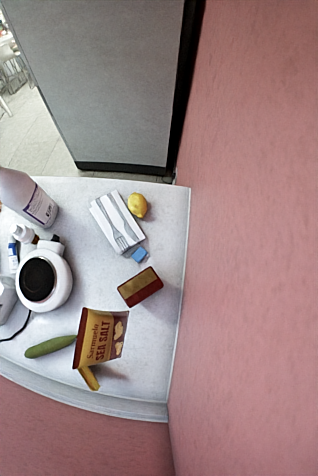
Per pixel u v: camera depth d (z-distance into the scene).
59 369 0.365
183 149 0.881
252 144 0.141
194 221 0.402
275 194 0.107
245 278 0.139
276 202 0.105
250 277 0.131
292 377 0.060
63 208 0.489
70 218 0.481
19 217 0.480
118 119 0.970
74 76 0.667
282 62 0.075
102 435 0.215
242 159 0.165
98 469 0.131
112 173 1.550
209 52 0.312
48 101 0.808
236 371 0.115
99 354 0.295
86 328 0.287
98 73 0.662
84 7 0.323
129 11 0.359
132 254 0.441
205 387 0.164
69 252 0.454
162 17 0.383
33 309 0.361
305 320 0.065
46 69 0.596
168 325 0.408
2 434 0.129
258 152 0.131
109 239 0.439
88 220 0.480
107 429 0.236
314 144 0.066
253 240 0.134
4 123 1.860
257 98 0.123
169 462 0.163
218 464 0.075
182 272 0.445
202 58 0.416
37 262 0.378
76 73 0.650
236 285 0.154
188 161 0.623
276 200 0.105
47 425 0.198
